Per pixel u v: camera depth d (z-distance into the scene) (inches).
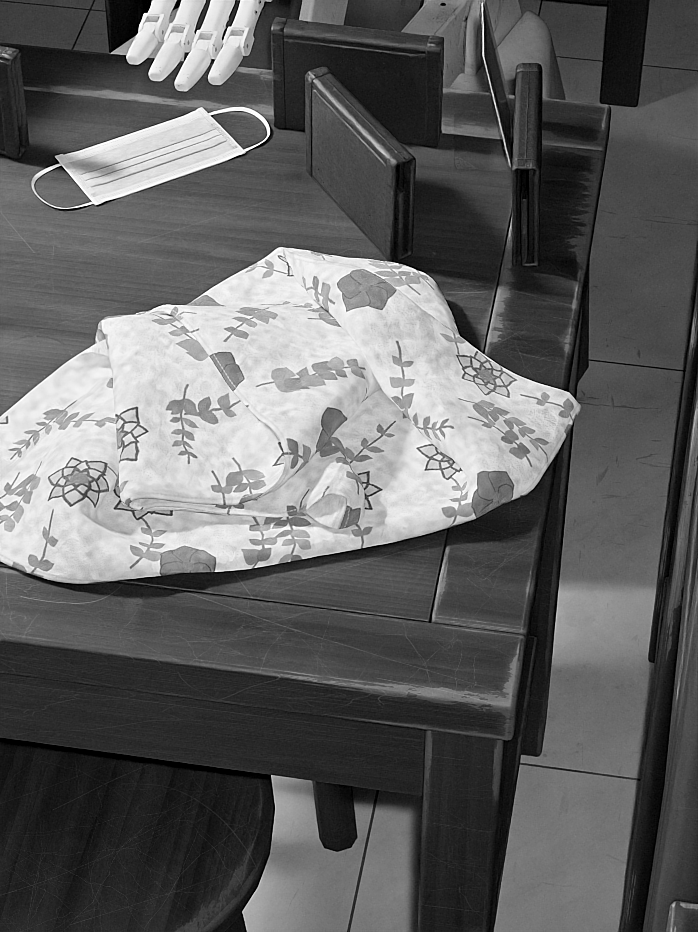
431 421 61.27
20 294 66.67
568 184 70.35
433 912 62.30
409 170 65.84
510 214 69.37
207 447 60.63
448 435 60.78
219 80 57.55
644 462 103.54
